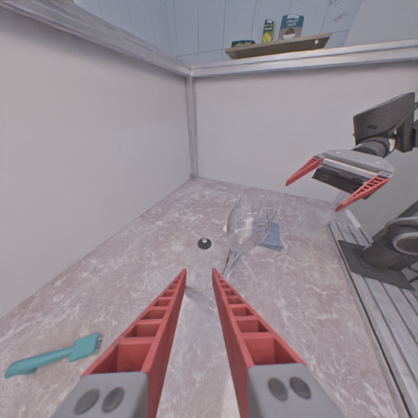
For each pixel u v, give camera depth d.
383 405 0.238
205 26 1.162
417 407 0.214
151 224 0.610
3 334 0.308
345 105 0.553
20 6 0.232
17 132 0.283
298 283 0.406
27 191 0.317
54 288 0.388
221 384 0.254
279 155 0.751
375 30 0.778
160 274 0.423
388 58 0.436
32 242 0.347
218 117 0.767
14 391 0.245
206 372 0.265
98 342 0.289
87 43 0.342
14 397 0.240
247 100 0.672
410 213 1.174
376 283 0.369
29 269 0.355
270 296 0.377
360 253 0.425
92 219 0.465
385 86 0.489
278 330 0.318
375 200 1.203
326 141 0.639
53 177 0.350
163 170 0.728
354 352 0.290
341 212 0.698
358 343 0.302
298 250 0.503
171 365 0.272
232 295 0.083
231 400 0.240
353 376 0.264
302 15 0.938
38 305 0.354
